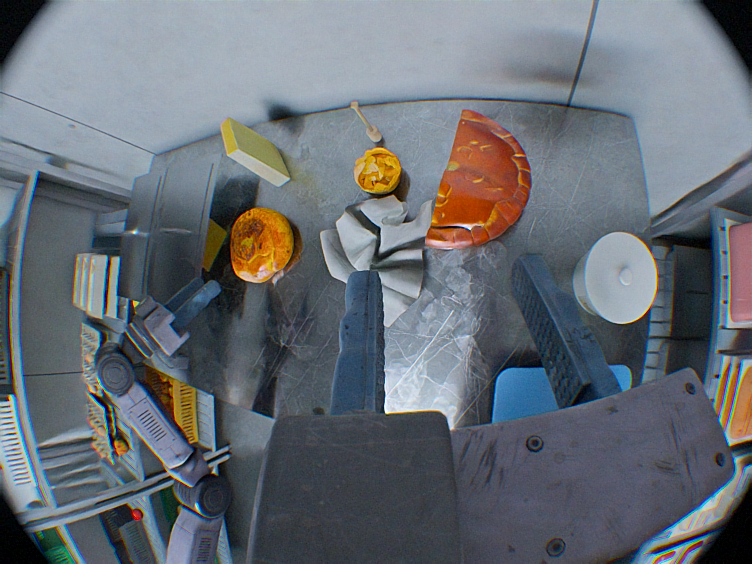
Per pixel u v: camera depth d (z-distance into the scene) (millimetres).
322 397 523
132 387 380
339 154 550
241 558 1563
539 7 247
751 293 312
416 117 509
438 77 448
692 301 727
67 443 930
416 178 501
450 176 433
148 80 419
